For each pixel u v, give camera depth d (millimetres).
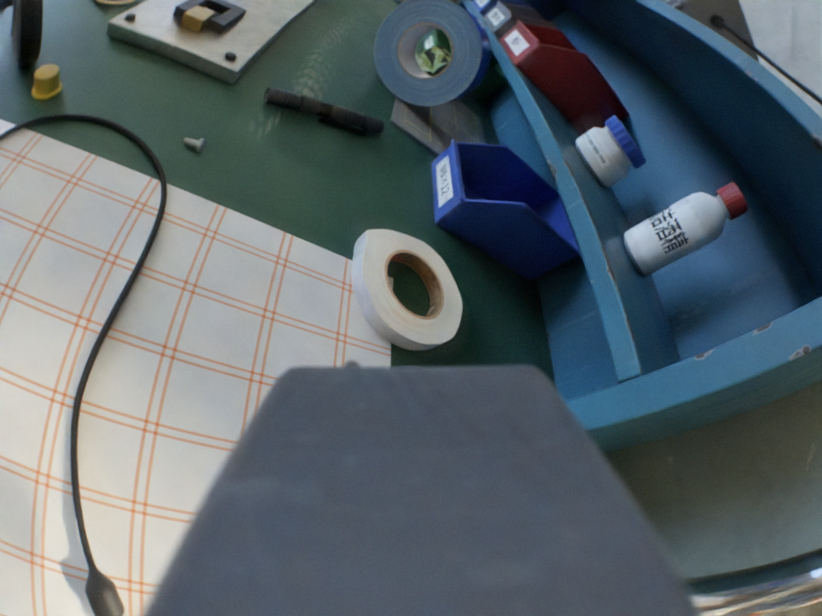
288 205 230
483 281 350
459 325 297
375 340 232
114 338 128
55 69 115
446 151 365
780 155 135
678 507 237
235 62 228
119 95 163
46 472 84
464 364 281
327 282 225
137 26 170
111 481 104
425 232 320
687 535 217
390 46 362
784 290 190
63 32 131
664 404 133
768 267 206
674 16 161
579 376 344
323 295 219
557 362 372
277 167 237
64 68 132
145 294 146
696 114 282
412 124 395
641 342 168
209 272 174
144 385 131
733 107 169
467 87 361
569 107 370
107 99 156
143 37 176
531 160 506
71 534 80
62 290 115
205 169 196
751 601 92
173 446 130
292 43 317
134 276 142
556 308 396
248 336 177
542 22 375
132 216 152
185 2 200
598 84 335
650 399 139
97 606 66
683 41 173
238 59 232
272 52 288
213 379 155
